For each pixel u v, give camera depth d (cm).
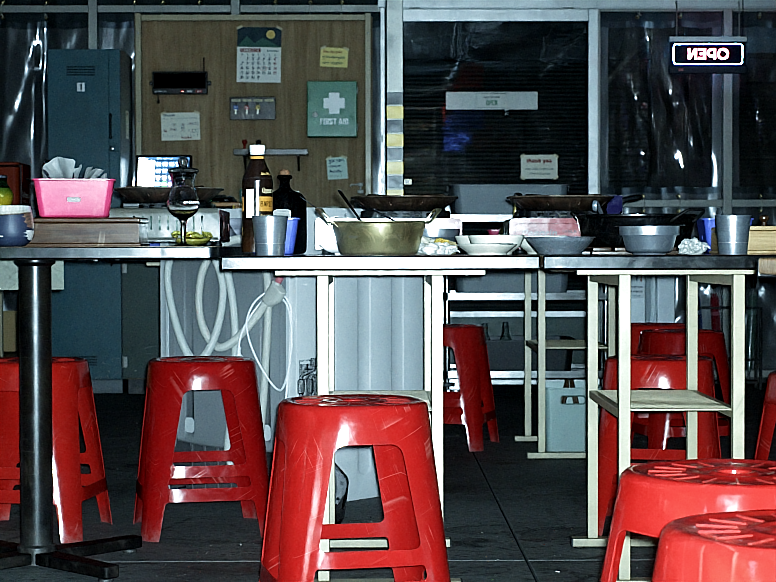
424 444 329.2
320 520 321.1
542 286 617.0
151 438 452.4
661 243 365.5
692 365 434.6
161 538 452.3
